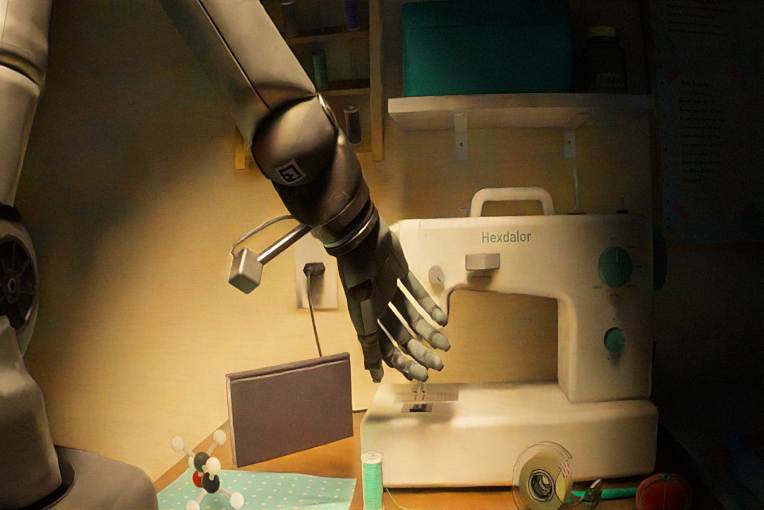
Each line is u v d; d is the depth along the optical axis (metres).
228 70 0.467
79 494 0.299
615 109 0.821
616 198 1.000
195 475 0.702
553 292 0.705
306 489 0.718
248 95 0.480
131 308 1.098
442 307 0.719
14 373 0.267
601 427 0.670
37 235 1.117
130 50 1.077
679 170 0.963
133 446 1.112
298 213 0.546
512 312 1.027
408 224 0.719
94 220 1.100
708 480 0.660
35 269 0.305
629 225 0.691
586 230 0.696
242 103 0.484
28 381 0.274
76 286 1.111
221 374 1.084
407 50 0.854
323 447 0.867
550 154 1.009
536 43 0.835
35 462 0.269
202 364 1.087
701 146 0.956
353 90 1.007
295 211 0.546
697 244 0.962
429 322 0.721
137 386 1.105
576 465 0.674
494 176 1.020
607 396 0.702
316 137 0.511
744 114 0.944
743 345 0.985
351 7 0.983
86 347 1.114
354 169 0.542
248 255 0.521
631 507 0.612
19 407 0.261
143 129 1.080
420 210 1.035
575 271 0.700
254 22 0.464
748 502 0.566
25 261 0.291
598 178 1.002
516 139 1.013
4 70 0.274
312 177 0.533
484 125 0.979
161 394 1.100
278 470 0.779
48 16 0.316
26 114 0.292
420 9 0.849
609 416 0.670
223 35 0.452
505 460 0.682
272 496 0.695
